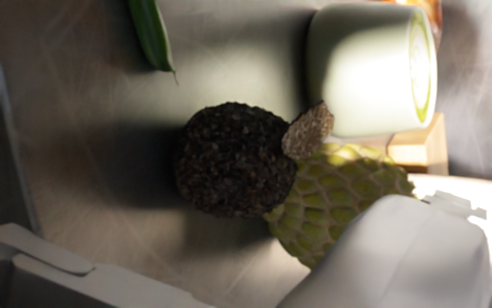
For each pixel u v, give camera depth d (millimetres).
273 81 398
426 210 160
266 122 293
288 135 293
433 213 159
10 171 226
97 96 260
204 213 328
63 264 138
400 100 410
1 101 218
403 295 120
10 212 233
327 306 117
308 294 122
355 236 139
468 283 126
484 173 779
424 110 448
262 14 386
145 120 288
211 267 333
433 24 670
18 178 226
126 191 275
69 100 246
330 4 448
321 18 435
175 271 305
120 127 272
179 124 310
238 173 282
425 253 132
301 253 362
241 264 360
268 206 295
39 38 232
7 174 228
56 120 240
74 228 247
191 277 317
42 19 233
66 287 127
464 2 731
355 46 415
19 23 223
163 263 297
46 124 235
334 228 348
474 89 756
